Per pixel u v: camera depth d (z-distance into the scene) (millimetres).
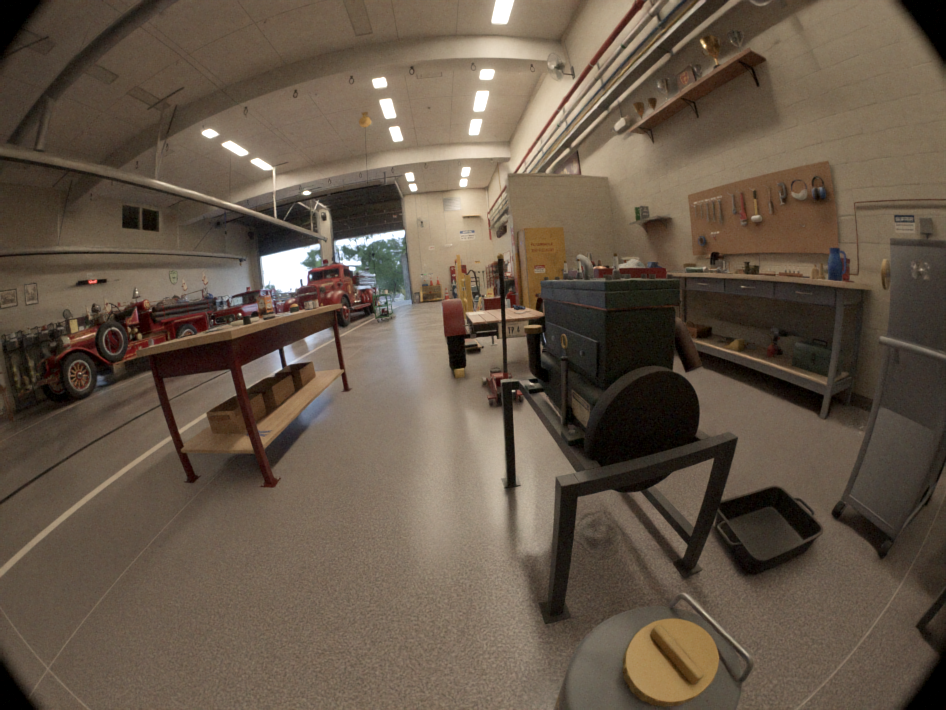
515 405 2374
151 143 4224
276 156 8608
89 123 2507
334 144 8964
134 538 866
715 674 228
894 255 404
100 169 2458
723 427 1573
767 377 2154
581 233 4942
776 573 593
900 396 423
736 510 898
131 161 4250
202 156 6675
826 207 1299
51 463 1243
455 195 16956
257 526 1145
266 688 455
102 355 4248
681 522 833
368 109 7199
